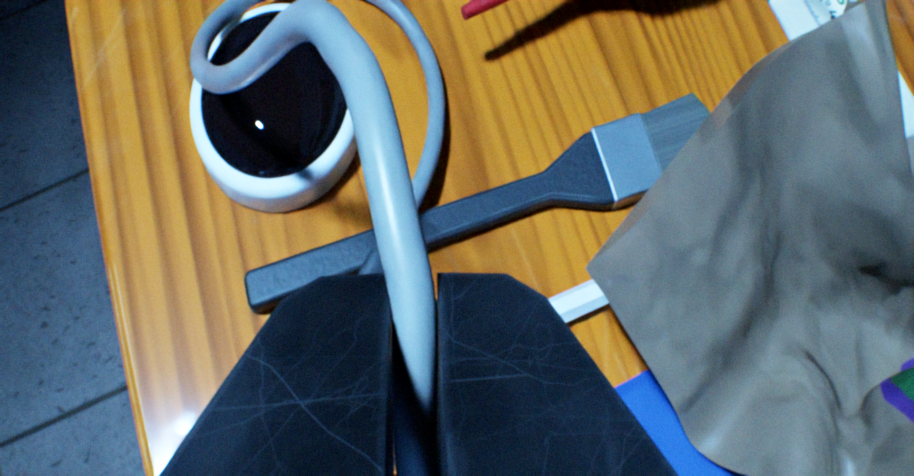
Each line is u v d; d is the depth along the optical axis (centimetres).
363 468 7.3
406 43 28.2
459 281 9.9
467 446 7.6
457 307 9.4
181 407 23.4
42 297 100.7
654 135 27.3
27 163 106.5
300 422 7.8
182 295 24.5
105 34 27.1
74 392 97.4
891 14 31.2
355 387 8.2
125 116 26.2
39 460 94.1
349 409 7.9
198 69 21.1
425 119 27.3
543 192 26.1
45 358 98.3
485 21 28.8
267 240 25.3
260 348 8.7
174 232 25.1
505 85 28.0
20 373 97.2
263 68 16.3
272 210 25.4
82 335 99.8
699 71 29.1
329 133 24.9
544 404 8.1
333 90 25.1
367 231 25.1
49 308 100.4
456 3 28.9
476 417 7.9
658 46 29.3
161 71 26.9
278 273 24.3
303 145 24.5
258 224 25.5
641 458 7.6
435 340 9.5
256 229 25.4
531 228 26.4
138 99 26.5
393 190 9.4
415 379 9.3
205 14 27.8
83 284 102.0
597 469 7.4
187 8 27.8
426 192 26.4
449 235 25.4
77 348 99.2
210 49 25.8
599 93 28.3
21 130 108.0
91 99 26.3
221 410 7.8
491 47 28.5
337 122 25.1
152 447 22.9
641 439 7.8
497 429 7.8
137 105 26.4
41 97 110.0
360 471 7.3
